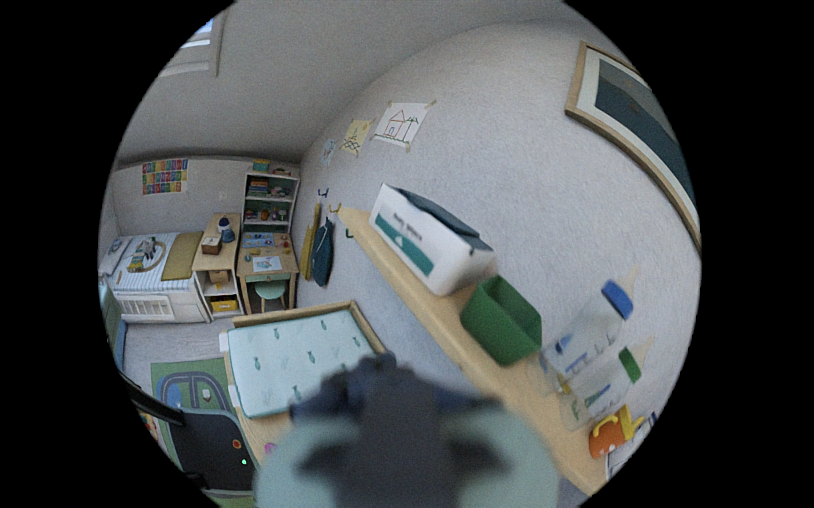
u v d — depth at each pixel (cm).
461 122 29.4
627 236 9.9
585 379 13.1
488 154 26.7
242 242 98.2
